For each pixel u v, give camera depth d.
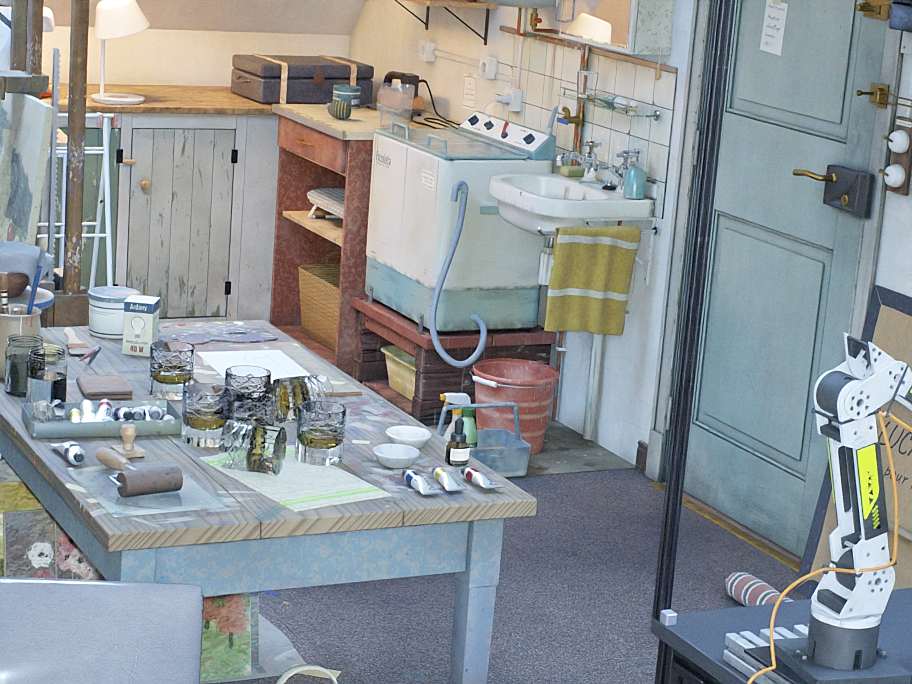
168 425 3.659
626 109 6.044
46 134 4.442
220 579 3.312
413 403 6.576
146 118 7.245
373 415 3.895
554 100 6.662
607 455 6.391
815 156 5.422
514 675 4.638
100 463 3.477
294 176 7.474
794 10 5.489
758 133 5.652
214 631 4.470
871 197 5.192
